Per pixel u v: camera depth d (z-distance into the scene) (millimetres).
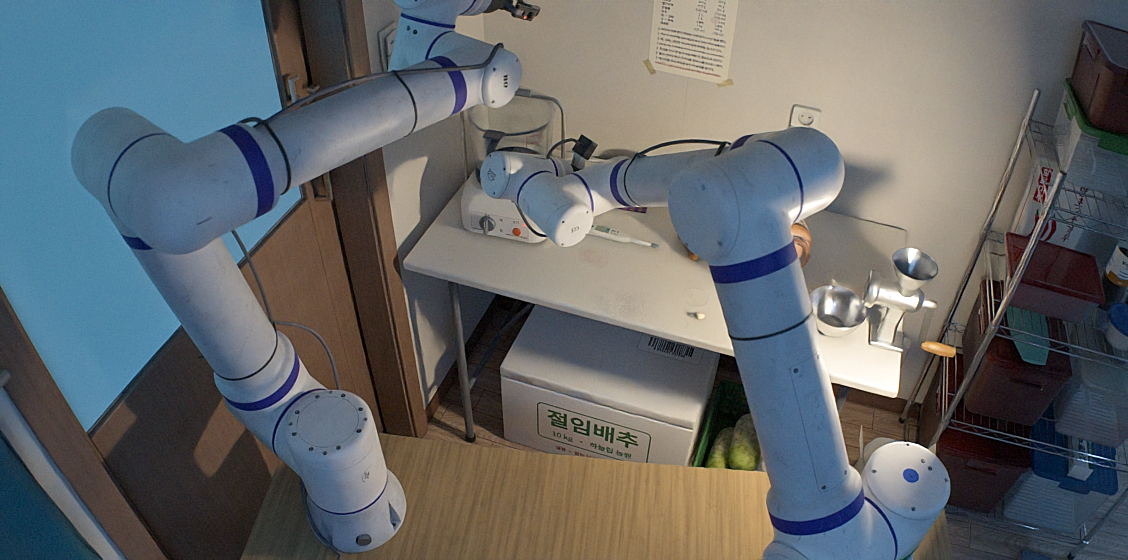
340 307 2022
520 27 2110
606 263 1936
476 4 1390
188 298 1142
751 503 1532
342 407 1366
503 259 1951
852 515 1136
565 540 1483
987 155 1810
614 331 2306
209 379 1562
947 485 1213
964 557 2056
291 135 1023
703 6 1876
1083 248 1840
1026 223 1756
